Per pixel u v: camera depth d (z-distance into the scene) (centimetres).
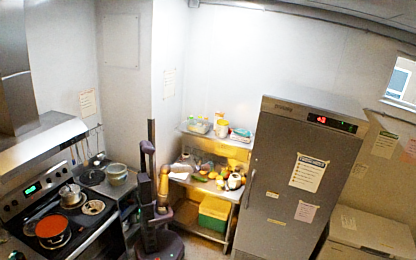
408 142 211.5
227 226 267.8
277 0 189.0
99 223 195.4
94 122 238.3
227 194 243.9
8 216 159.4
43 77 166.6
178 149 298.1
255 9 199.4
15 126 137.9
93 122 236.9
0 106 131.1
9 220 161.6
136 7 174.7
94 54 207.5
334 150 166.8
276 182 195.3
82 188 204.2
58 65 175.9
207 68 243.6
